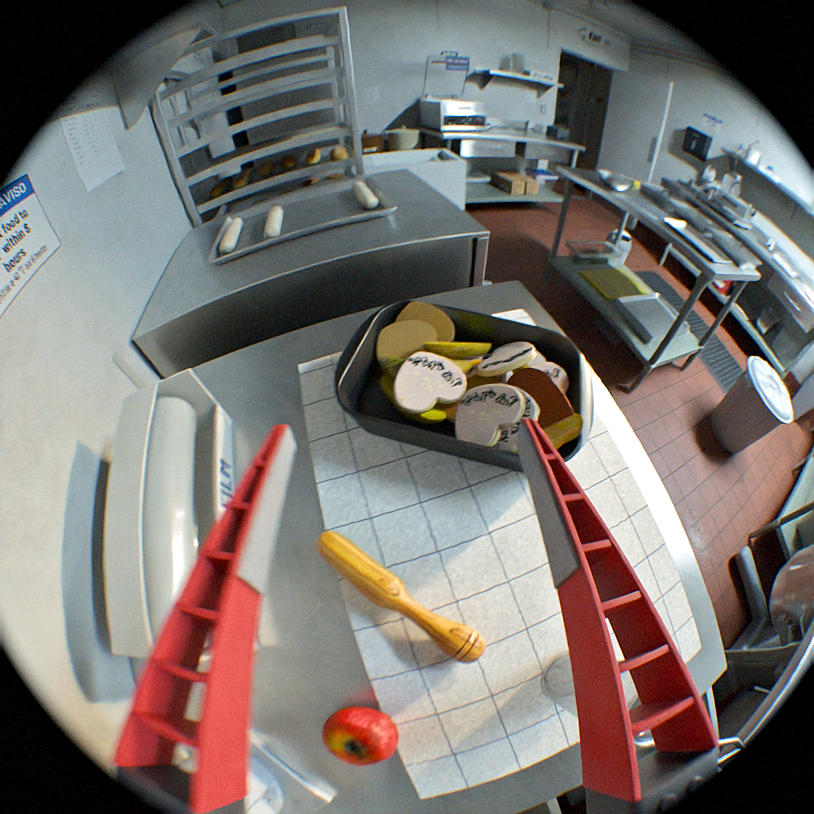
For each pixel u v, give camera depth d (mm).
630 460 374
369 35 1237
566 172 1258
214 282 545
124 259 462
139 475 254
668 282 2183
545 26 1152
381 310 445
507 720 217
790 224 903
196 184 866
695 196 1596
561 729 199
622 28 870
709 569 956
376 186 717
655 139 1736
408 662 264
